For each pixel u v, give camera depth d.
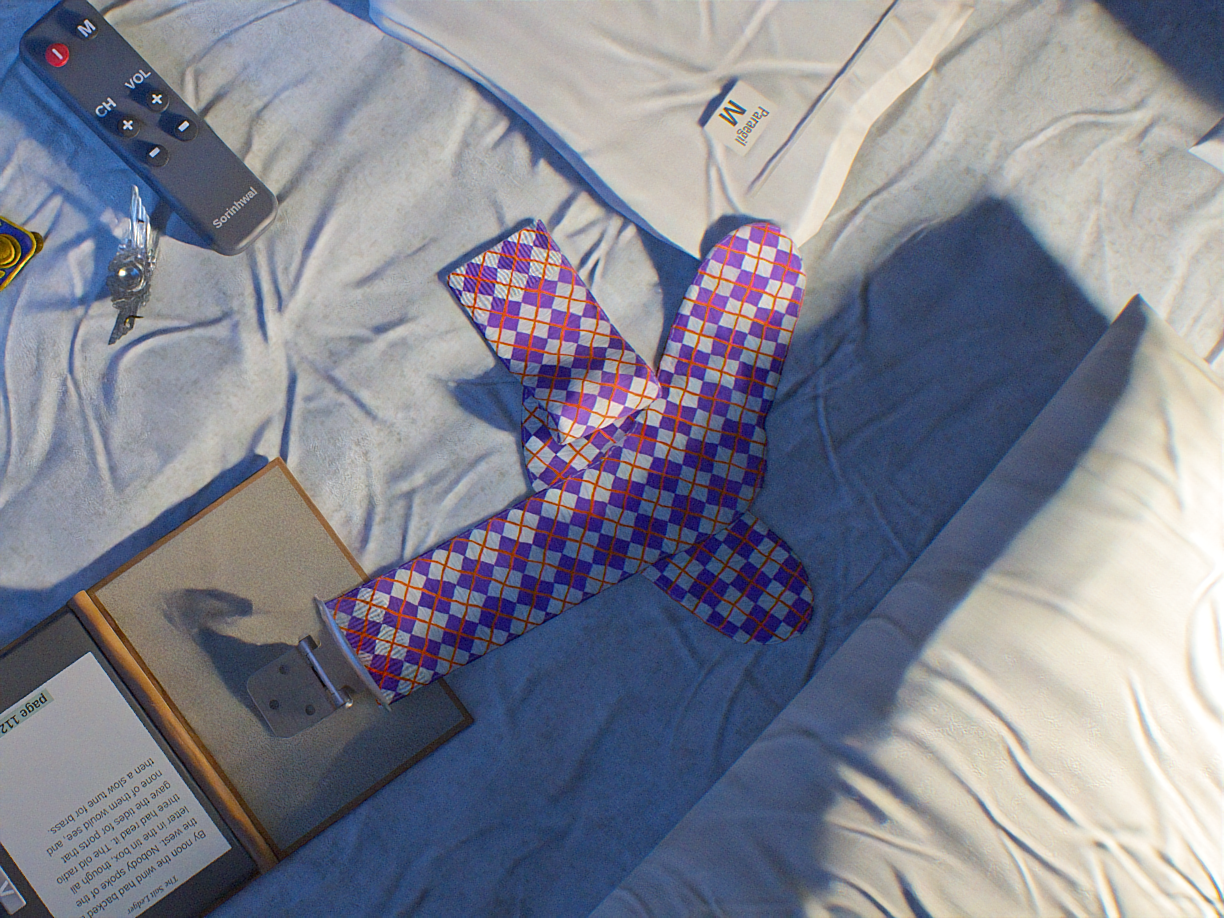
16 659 1.471
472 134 1.552
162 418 1.513
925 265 1.550
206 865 1.455
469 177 1.547
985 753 1.381
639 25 1.553
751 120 1.543
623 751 1.489
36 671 1.470
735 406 1.526
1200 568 1.414
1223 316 1.552
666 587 1.505
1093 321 1.548
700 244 1.529
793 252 1.530
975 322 1.544
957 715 1.391
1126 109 1.574
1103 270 1.554
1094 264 1.554
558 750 1.487
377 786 1.475
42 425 1.509
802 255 1.547
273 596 1.492
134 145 1.523
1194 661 1.397
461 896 1.469
